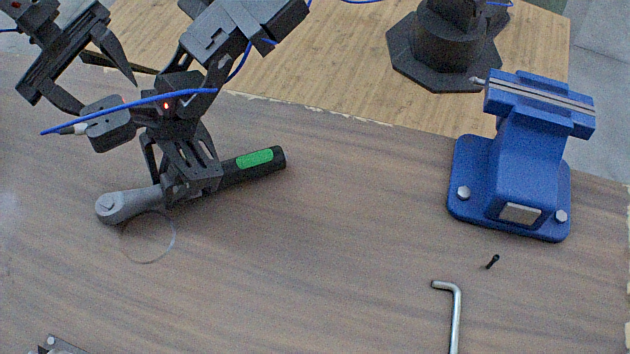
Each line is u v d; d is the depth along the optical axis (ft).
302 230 1.900
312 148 2.101
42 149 2.163
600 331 1.606
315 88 2.571
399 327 1.683
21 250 1.881
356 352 1.643
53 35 1.638
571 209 1.894
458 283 1.758
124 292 1.782
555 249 1.804
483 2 2.214
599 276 1.727
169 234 1.908
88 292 1.782
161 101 1.524
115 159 2.111
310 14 2.894
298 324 1.705
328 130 2.148
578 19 5.467
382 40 2.754
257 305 1.747
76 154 2.136
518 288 1.731
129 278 1.812
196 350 1.662
